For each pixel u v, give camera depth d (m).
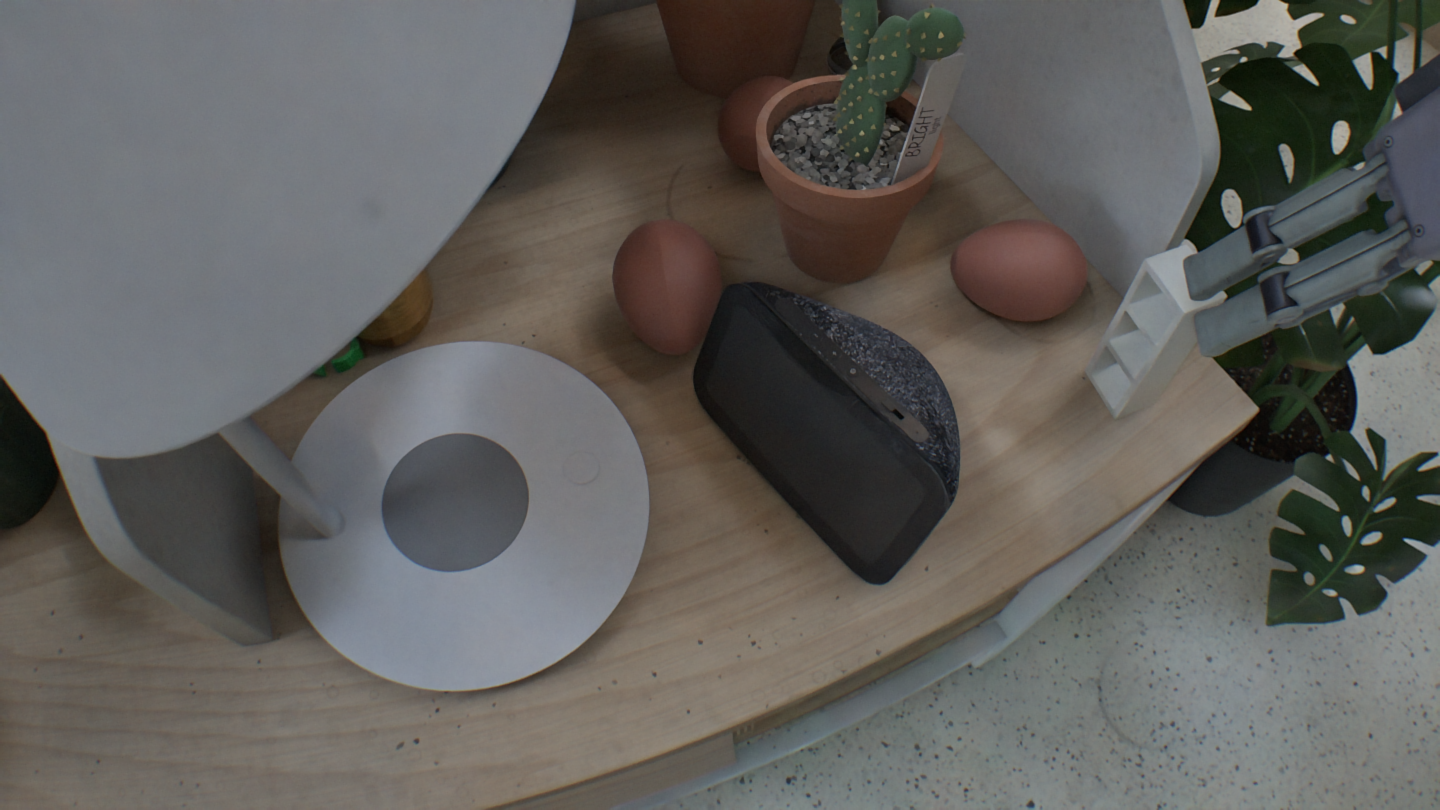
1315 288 0.247
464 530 0.314
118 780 0.186
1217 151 0.384
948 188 0.533
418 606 0.282
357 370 0.394
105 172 0.095
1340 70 0.561
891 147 0.437
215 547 0.256
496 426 0.360
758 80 0.528
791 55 0.595
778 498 0.357
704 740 0.268
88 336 0.099
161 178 0.100
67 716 0.200
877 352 0.337
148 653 0.242
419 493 0.326
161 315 0.103
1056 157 0.489
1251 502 0.907
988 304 0.426
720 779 0.549
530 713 0.262
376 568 0.293
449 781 0.232
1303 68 1.769
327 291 0.117
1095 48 0.434
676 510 0.349
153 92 0.098
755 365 0.361
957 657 0.649
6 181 0.087
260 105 0.109
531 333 0.427
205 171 0.104
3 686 0.197
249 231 0.109
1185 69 0.380
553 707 0.266
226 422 0.111
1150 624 0.786
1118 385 0.402
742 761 0.564
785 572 0.326
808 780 0.656
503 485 0.335
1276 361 0.753
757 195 0.523
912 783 0.651
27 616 0.232
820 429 0.333
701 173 0.537
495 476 0.338
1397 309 0.403
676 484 0.360
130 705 0.218
